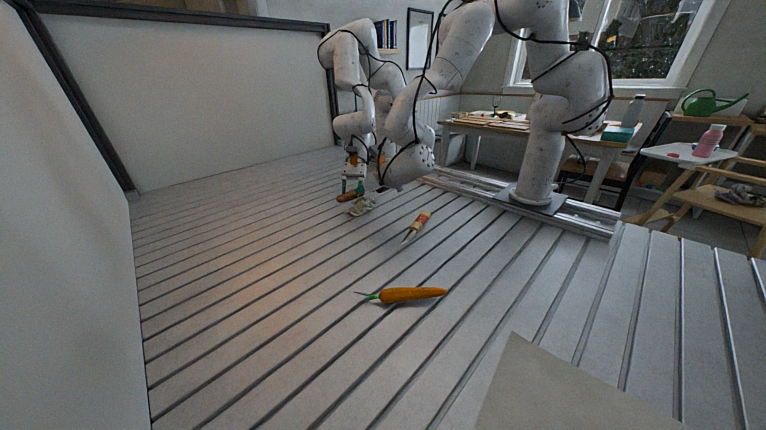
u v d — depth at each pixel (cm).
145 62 94.9
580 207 77.2
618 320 46.0
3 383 17.8
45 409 20.1
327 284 56.6
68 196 44.9
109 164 94.7
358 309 50.3
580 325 45.4
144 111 99.2
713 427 32.2
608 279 54.7
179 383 39.3
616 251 63.2
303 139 149.8
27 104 46.8
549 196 80.1
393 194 96.3
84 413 23.9
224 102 116.4
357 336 45.3
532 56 60.4
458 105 382.9
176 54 100.0
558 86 58.2
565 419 33.4
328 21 210.9
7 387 18.0
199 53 104.6
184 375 40.4
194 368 41.3
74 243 38.5
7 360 18.9
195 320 49.5
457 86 56.2
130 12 86.4
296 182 110.9
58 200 40.2
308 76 139.2
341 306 51.1
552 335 43.9
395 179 62.4
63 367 24.1
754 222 114.9
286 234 75.0
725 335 43.9
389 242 69.5
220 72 111.6
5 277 22.5
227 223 82.2
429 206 86.8
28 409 18.7
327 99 151.8
